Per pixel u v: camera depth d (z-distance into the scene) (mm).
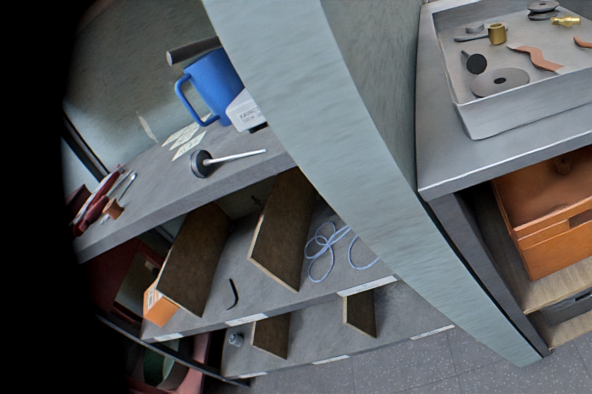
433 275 326
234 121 316
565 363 787
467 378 743
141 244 375
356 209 227
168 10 290
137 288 426
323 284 501
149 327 267
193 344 471
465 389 714
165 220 225
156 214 212
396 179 231
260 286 468
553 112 324
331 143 186
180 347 396
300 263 526
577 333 789
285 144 166
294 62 144
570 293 544
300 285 490
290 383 614
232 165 289
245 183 293
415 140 324
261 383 575
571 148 306
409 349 800
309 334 675
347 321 610
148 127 350
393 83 290
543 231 467
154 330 270
